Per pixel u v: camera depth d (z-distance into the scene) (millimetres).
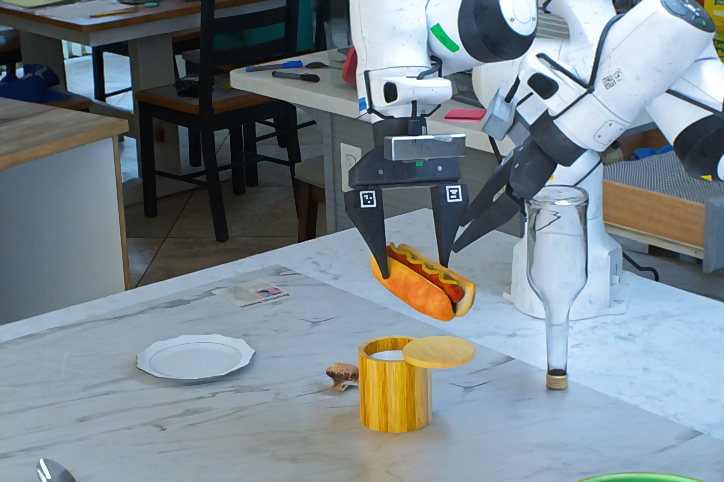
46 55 6685
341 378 2133
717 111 1731
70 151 3992
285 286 2540
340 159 3823
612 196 3291
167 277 5386
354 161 3774
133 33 5681
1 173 4181
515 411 2073
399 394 2009
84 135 3762
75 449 2013
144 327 2396
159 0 5882
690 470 1901
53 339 2363
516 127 1807
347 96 3727
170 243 5719
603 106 1751
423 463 1944
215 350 2286
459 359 1974
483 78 2313
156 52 6065
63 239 4097
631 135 3714
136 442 2026
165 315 2439
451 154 1871
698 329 2315
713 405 2071
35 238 4165
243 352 2260
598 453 1952
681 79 1780
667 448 1958
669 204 3183
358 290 2515
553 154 1793
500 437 2003
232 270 2623
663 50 1719
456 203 1935
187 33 6865
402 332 2341
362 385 2033
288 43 5738
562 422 2037
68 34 5671
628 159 3725
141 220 5983
